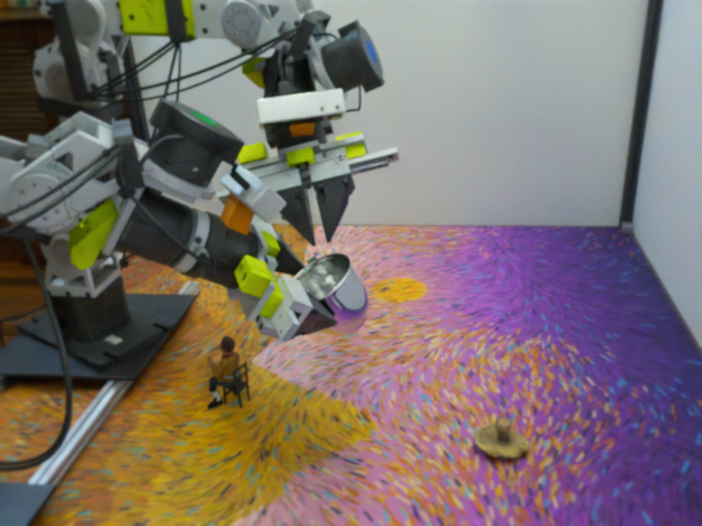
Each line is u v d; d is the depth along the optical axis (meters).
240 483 0.725
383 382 0.876
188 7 0.721
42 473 0.729
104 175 0.881
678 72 1.018
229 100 1.294
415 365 0.907
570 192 1.277
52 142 0.520
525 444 0.736
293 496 0.704
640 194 1.214
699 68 0.931
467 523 0.660
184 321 1.049
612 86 1.183
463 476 0.717
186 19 0.727
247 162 0.728
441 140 1.269
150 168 0.521
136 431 0.814
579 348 0.923
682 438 0.753
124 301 0.970
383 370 0.901
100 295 0.931
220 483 0.727
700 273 0.914
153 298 1.068
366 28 1.199
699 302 0.916
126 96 2.798
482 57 1.193
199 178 0.552
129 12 0.735
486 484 0.705
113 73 0.804
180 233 0.564
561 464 0.725
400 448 0.761
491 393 0.843
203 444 0.786
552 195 1.285
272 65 0.745
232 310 1.073
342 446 0.769
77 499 0.718
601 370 0.875
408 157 1.292
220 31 0.730
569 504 0.675
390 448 0.762
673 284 1.025
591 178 1.260
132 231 0.535
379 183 1.324
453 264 1.180
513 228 1.310
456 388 0.856
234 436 0.795
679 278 0.998
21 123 2.912
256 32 0.714
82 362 0.911
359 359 0.927
